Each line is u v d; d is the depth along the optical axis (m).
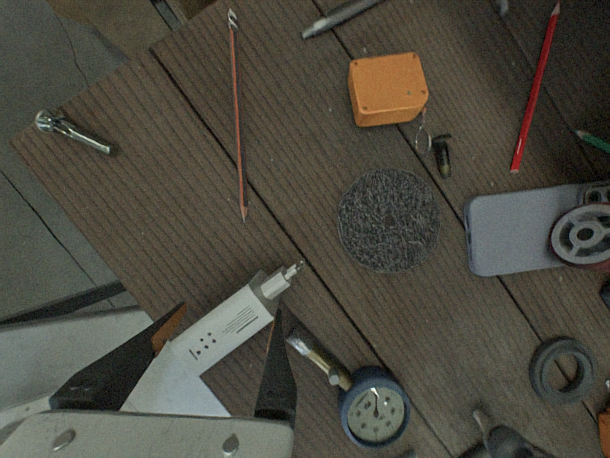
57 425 0.090
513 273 0.237
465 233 0.232
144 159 0.207
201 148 0.210
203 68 0.208
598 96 0.238
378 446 0.206
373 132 0.222
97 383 0.110
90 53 1.021
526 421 0.244
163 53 0.205
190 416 0.099
